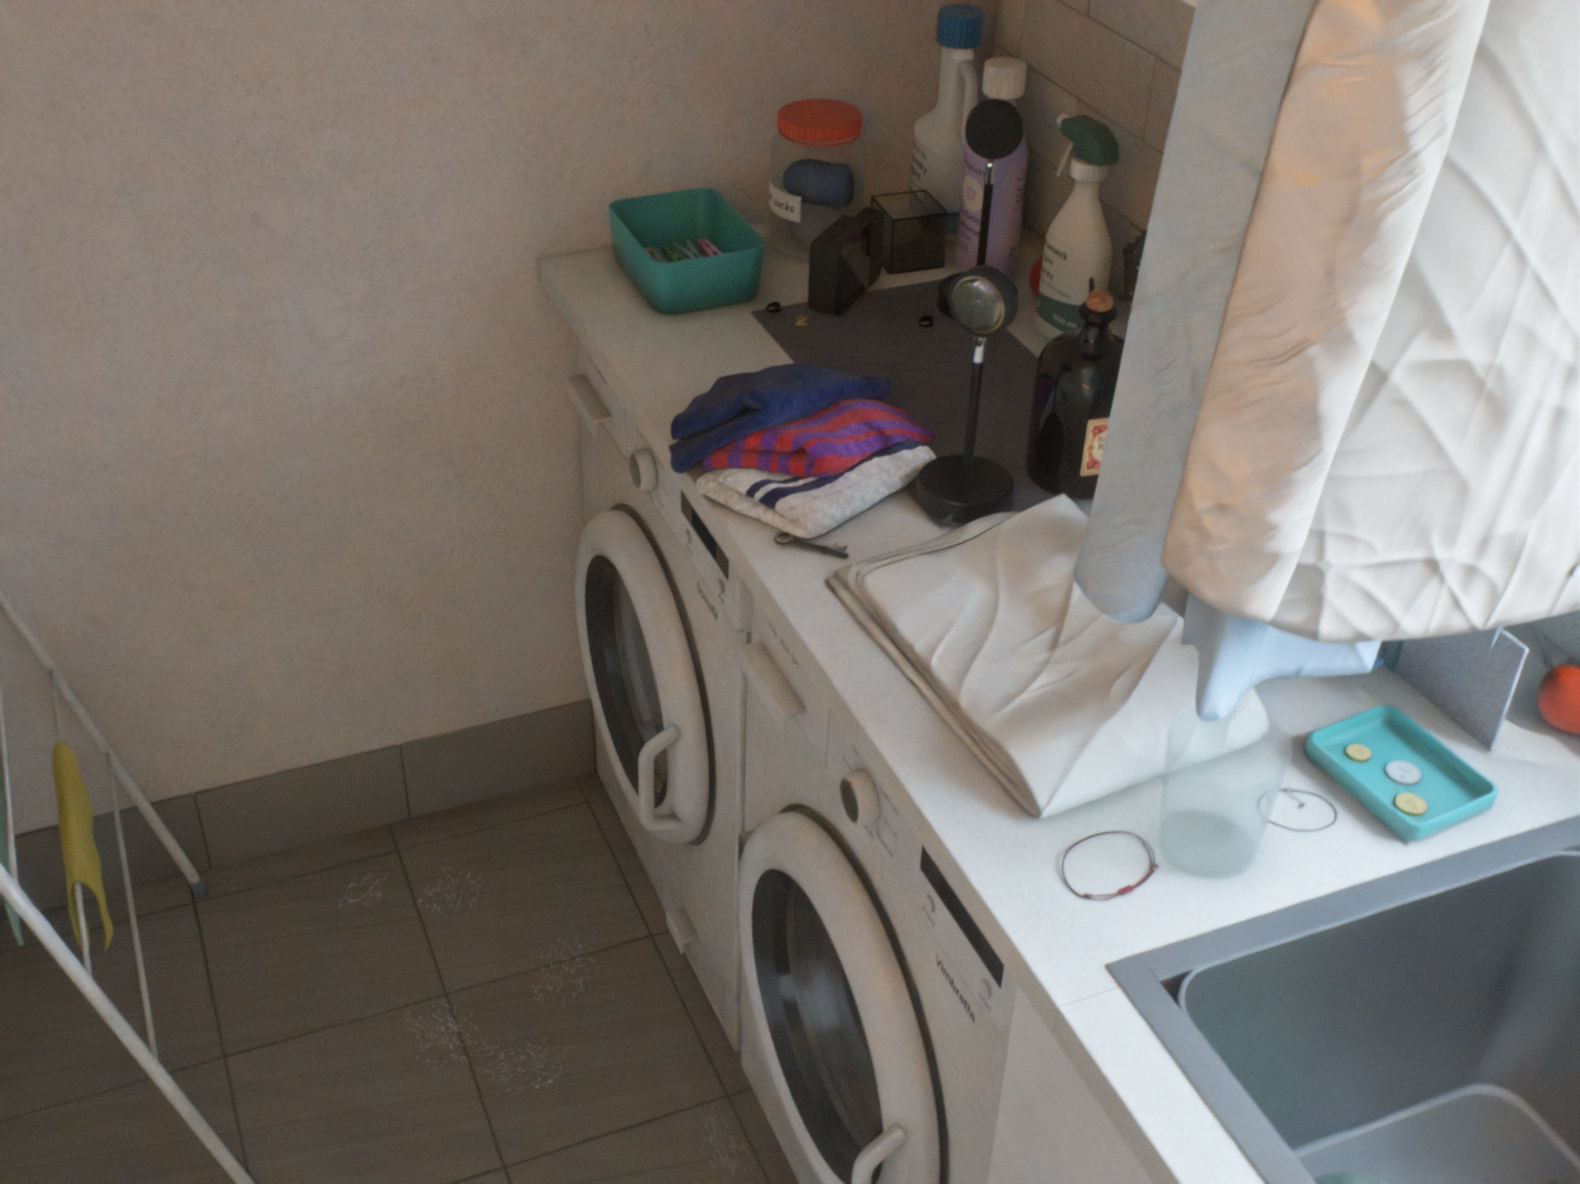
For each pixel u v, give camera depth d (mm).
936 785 1462
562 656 2671
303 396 2269
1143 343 1152
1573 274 1032
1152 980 1289
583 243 2299
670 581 2186
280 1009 2415
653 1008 2425
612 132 2228
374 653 2536
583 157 2232
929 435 1894
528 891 2603
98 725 2426
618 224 2203
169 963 2479
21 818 2463
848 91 2323
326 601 2455
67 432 2175
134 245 2078
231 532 2339
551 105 2178
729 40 2220
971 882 1372
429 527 2452
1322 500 1090
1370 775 1473
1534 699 1566
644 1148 2239
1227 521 1058
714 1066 2348
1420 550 1134
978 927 1466
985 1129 1558
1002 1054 1486
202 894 2577
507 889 2605
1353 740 1509
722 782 2120
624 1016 2413
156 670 2413
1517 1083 1529
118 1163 2209
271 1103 2287
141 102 1991
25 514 2214
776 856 1813
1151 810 1441
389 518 2419
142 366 2164
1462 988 1456
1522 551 1162
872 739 1509
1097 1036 1249
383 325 2256
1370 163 920
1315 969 1358
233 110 2035
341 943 2514
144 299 2119
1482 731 1509
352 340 2251
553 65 2150
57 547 2255
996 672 1557
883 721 1529
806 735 1780
